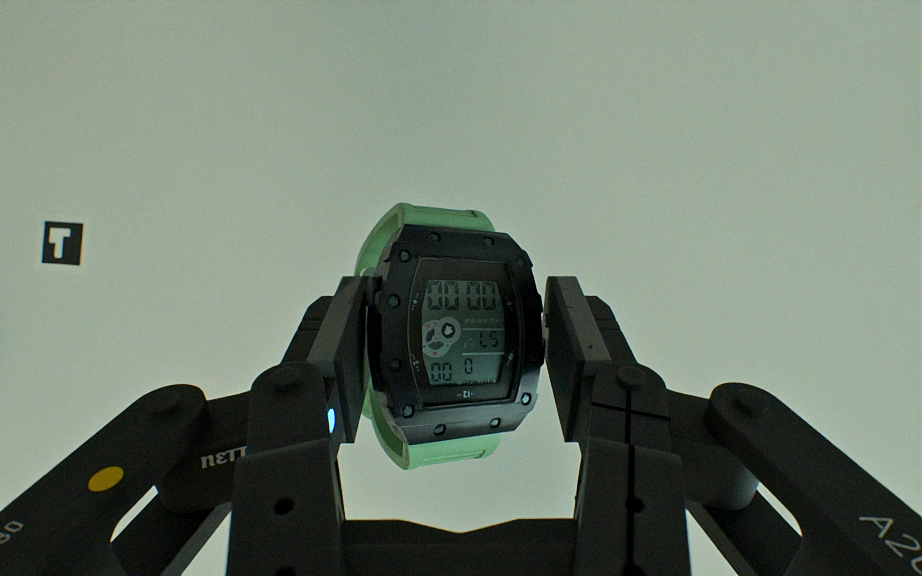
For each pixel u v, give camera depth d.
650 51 0.315
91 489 0.068
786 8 0.308
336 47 0.336
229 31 0.344
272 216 0.337
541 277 0.319
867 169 0.301
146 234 0.346
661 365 0.310
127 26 0.351
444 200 0.326
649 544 0.056
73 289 0.351
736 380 0.306
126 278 0.347
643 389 0.086
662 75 0.314
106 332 0.347
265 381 0.088
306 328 0.111
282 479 0.064
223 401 0.090
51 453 0.349
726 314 0.307
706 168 0.310
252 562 0.054
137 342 0.345
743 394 0.083
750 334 0.306
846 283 0.301
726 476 0.084
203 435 0.083
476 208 0.324
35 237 0.354
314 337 0.108
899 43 0.301
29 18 0.359
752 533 0.085
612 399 0.084
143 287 0.345
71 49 0.355
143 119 0.348
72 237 0.351
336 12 0.336
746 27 0.310
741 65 0.310
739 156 0.309
